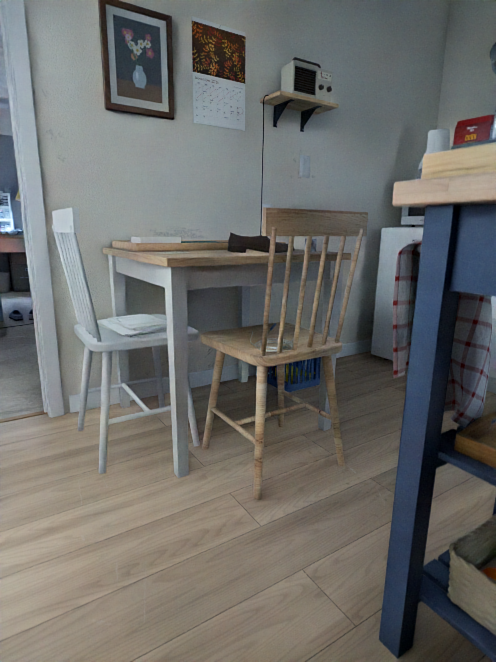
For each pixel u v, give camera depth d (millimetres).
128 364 1992
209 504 1270
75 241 1243
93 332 1399
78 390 1890
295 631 871
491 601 723
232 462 1501
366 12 2317
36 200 1633
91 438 1660
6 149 5429
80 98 1657
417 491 729
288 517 1217
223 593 960
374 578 1007
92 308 1318
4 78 4632
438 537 1144
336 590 972
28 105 1556
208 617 900
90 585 977
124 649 830
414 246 763
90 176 1734
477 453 708
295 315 2493
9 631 864
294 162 2265
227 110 1987
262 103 2084
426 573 868
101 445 1409
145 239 1554
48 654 818
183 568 1029
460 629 745
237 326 2285
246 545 1107
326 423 1746
